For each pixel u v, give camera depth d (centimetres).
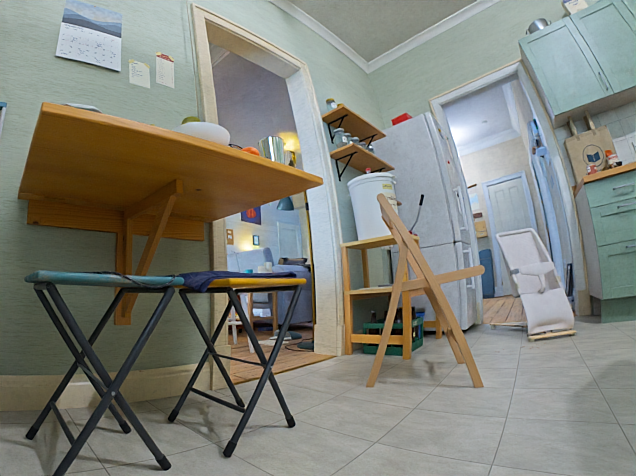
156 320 61.5
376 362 96.3
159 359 114.3
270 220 694.6
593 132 71.9
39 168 78.3
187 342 120.5
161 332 116.9
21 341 96.2
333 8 214.7
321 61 227.2
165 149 67.1
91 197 102.5
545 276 95.3
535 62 101.2
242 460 59.9
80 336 57.0
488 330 134.6
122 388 104.7
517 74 131.9
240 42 185.2
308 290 294.4
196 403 103.1
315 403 90.5
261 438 70.4
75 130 59.4
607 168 61.7
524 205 290.7
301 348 192.3
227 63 287.5
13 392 90.0
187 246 129.3
